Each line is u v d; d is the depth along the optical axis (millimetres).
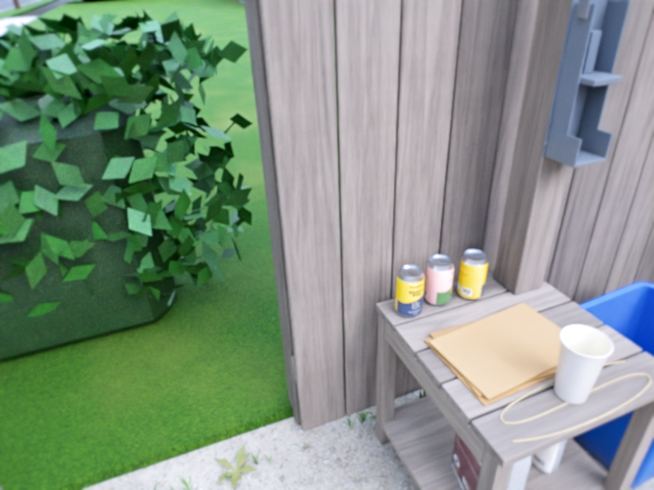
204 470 1373
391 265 1271
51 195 1446
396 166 1123
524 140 1071
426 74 1035
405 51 992
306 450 1419
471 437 905
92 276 1652
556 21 923
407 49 992
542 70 981
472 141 1167
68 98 1462
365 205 1133
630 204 1526
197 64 1426
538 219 1120
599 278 1652
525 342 1051
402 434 1342
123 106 1457
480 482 910
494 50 1073
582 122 1017
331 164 1048
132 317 1783
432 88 1057
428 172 1160
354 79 978
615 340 1067
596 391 943
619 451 1112
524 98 1044
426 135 1108
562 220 1439
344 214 1122
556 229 1442
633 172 1457
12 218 1360
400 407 1425
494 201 1289
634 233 1608
